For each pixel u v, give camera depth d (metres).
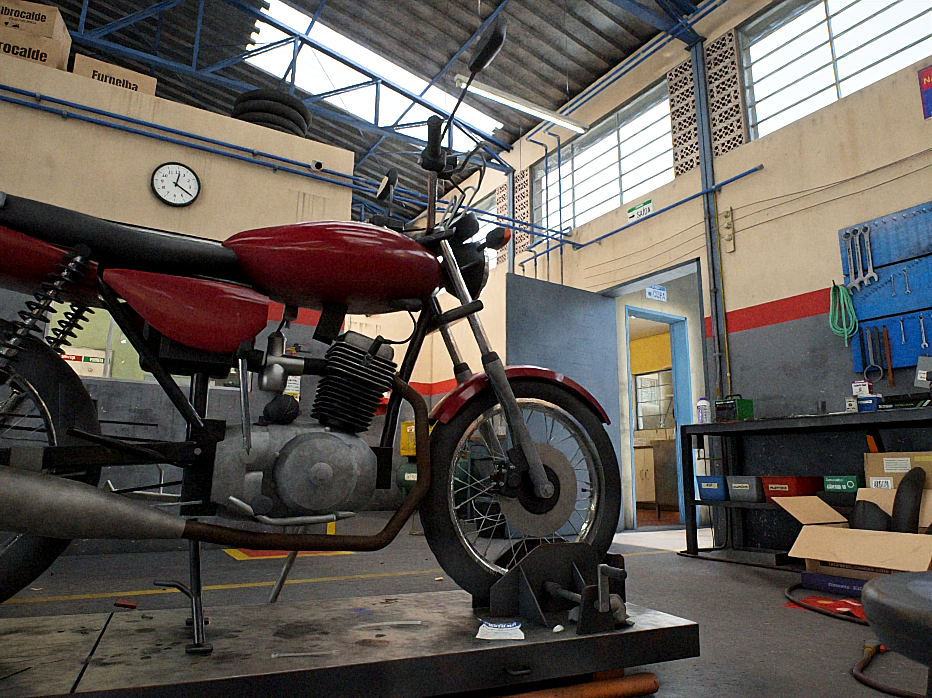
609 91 5.836
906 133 3.522
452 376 7.820
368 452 1.430
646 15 4.648
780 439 3.982
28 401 3.403
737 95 4.577
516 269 6.852
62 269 1.188
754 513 4.077
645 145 5.425
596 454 1.731
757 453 4.110
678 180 4.978
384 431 1.513
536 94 6.402
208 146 4.168
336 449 1.328
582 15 5.391
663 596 2.517
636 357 9.717
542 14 5.451
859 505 2.944
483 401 1.604
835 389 3.715
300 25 6.058
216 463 1.233
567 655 1.295
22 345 1.152
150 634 1.282
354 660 1.137
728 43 4.708
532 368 1.670
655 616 1.516
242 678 1.039
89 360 6.502
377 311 1.569
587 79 6.119
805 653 1.715
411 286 1.496
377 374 1.467
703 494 3.790
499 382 1.553
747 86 4.572
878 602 0.365
